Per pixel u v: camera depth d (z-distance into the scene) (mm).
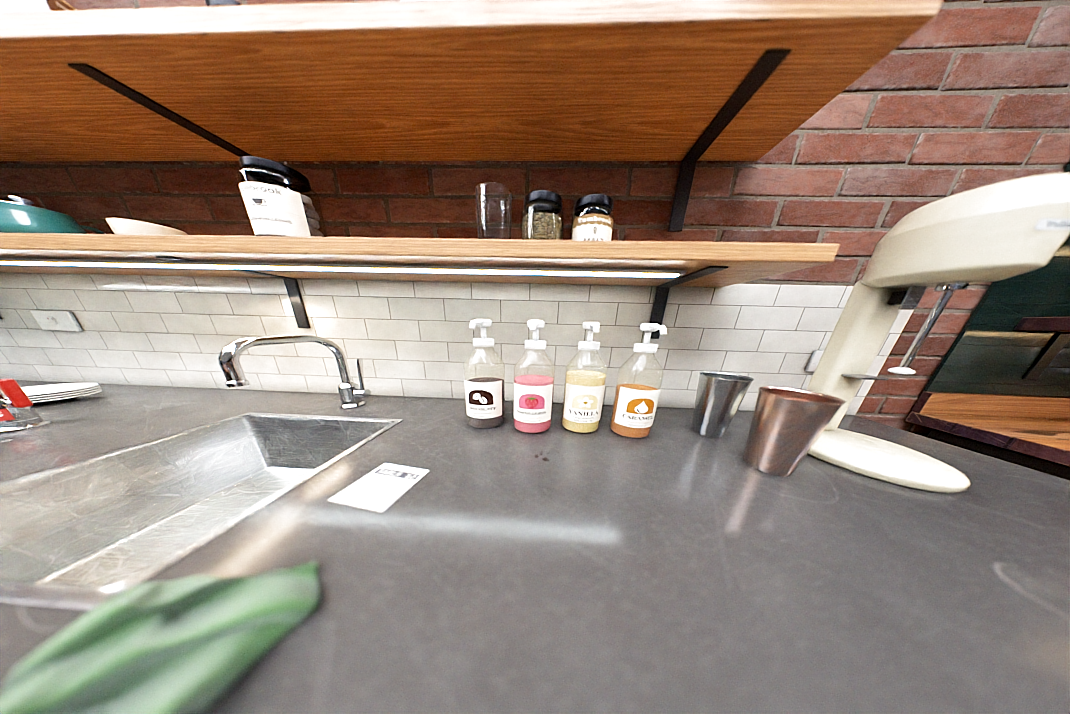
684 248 342
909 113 461
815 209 519
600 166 516
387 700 142
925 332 370
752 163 500
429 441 450
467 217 557
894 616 192
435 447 429
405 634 172
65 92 375
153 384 745
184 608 180
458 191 541
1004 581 222
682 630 179
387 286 608
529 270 408
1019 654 171
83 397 630
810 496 329
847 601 202
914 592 210
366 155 500
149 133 456
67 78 352
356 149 483
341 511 281
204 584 184
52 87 367
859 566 232
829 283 569
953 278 329
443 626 178
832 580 218
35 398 567
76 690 129
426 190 545
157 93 372
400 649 165
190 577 200
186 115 412
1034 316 558
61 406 566
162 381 740
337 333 657
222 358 372
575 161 513
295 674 152
